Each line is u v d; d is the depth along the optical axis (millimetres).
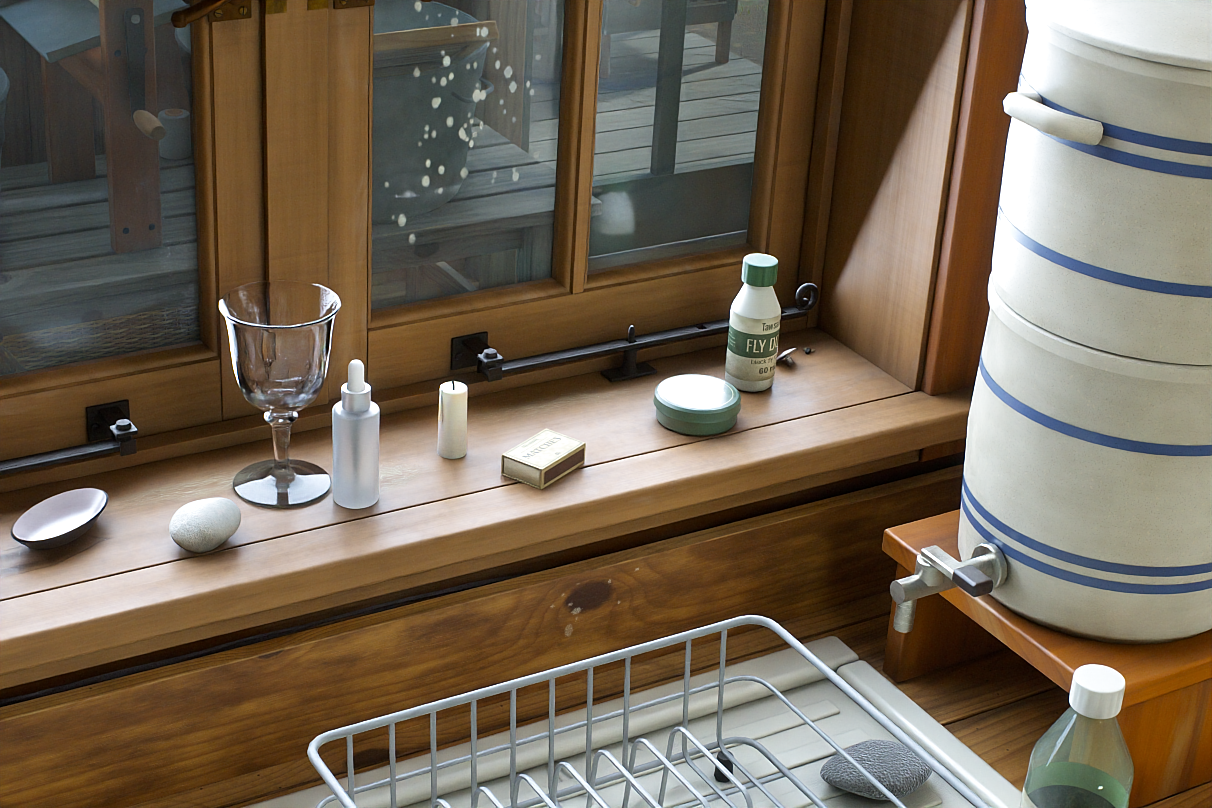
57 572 1375
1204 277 1319
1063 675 1439
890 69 1649
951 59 1582
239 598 1378
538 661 1583
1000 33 1563
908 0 1613
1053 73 1333
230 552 1410
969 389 1707
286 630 1491
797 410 1655
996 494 1463
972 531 1506
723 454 1579
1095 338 1360
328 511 1468
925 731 1551
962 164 1602
